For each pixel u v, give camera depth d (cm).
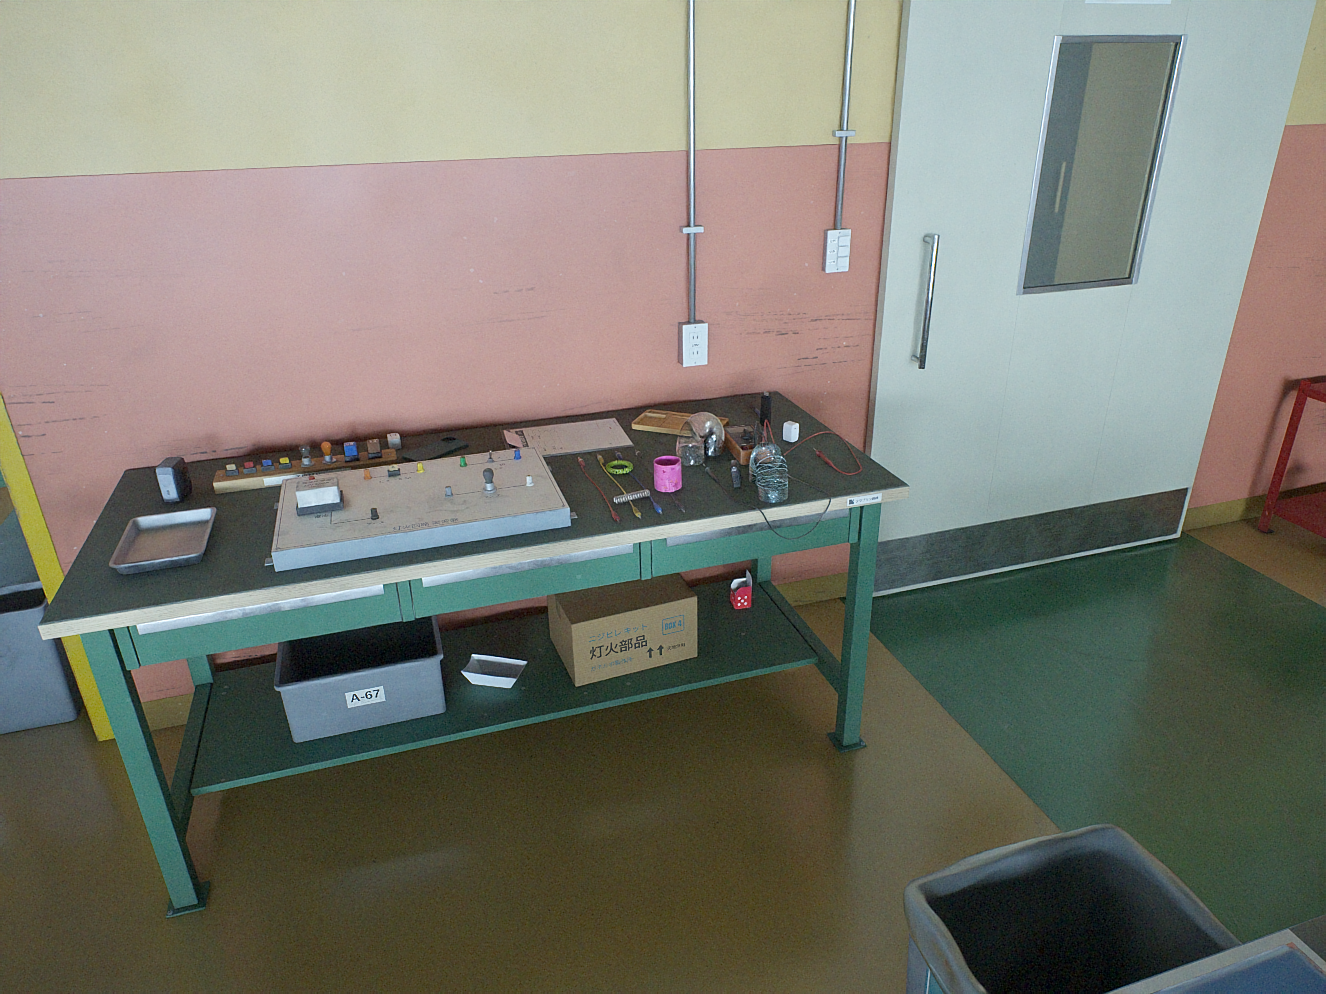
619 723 259.1
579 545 191.1
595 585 202.2
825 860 212.8
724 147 243.2
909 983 143.2
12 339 210.0
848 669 237.3
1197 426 332.3
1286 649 286.4
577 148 231.7
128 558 184.7
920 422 292.9
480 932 196.4
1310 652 284.7
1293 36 277.8
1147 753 244.0
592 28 221.6
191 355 223.1
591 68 225.1
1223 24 268.6
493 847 218.1
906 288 271.4
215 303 220.1
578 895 204.9
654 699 268.8
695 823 224.0
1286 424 354.4
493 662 250.1
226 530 196.3
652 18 224.9
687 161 241.5
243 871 212.7
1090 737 250.2
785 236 258.6
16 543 325.8
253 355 227.5
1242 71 277.2
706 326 257.3
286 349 229.4
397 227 225.9
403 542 185.0
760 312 265.8
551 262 241.1
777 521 206.4
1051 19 251.4
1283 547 347.3
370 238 225.0
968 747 247.5
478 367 246.4
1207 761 240.8
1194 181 288.1
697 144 240.7
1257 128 287.4
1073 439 316.2
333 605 184.7
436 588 190.4
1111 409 316.0
